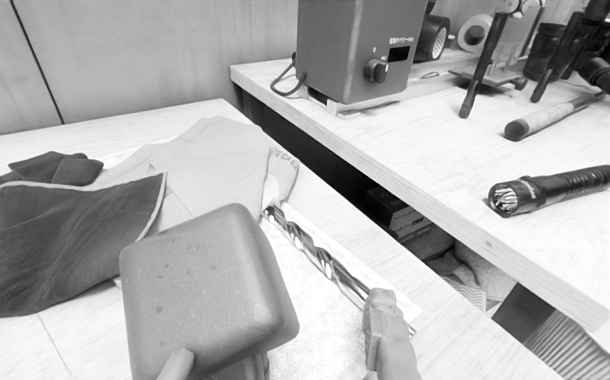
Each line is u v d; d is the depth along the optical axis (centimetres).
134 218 30.3
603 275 23.6
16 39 42.1
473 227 27.9
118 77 51.1
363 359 23.0
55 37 44.2
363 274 29.2
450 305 27.6
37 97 46.5
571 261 24.6
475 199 30.4
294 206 37.1
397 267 30.7
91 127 49.4
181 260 5.1
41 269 27.4
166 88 56.3
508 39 67.8
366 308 19.0
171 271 5.0
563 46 48.3
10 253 27.2
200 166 36.9
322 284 28.0
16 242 28.2
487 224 27.5
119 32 48.2
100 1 45.0
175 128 50.9
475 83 43.1
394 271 30.3
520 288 27.5
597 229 27.9
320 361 22.7
